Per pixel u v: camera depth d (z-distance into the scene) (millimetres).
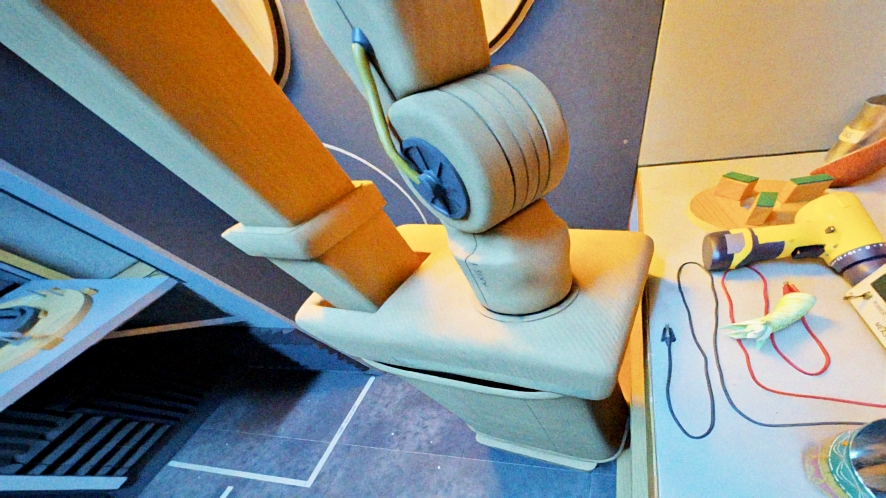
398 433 1214
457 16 133
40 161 522
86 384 1053
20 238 894
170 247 687
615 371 270
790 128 561
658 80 518
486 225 190
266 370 1550
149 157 645
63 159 544
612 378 279
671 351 349
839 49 458
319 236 260
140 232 641
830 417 279
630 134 602
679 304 392
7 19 141
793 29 445
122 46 154
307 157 243
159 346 1217
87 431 1053
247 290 844
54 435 993
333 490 1105
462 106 142
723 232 394
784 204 472
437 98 140
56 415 991
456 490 1043
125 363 1147
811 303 328
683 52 481
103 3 146
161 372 1234
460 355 315
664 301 399
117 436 1130
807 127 556
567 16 459
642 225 517
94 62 151
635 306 311
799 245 371
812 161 570
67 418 1022
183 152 195
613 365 265
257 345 1136
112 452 1132
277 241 245
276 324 984
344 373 1460
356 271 309
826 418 279
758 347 328
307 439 1257
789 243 371
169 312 994
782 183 510
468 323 300
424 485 1070
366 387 1386
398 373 434
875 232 343
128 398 1162
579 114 579
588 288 306
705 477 263
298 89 595
